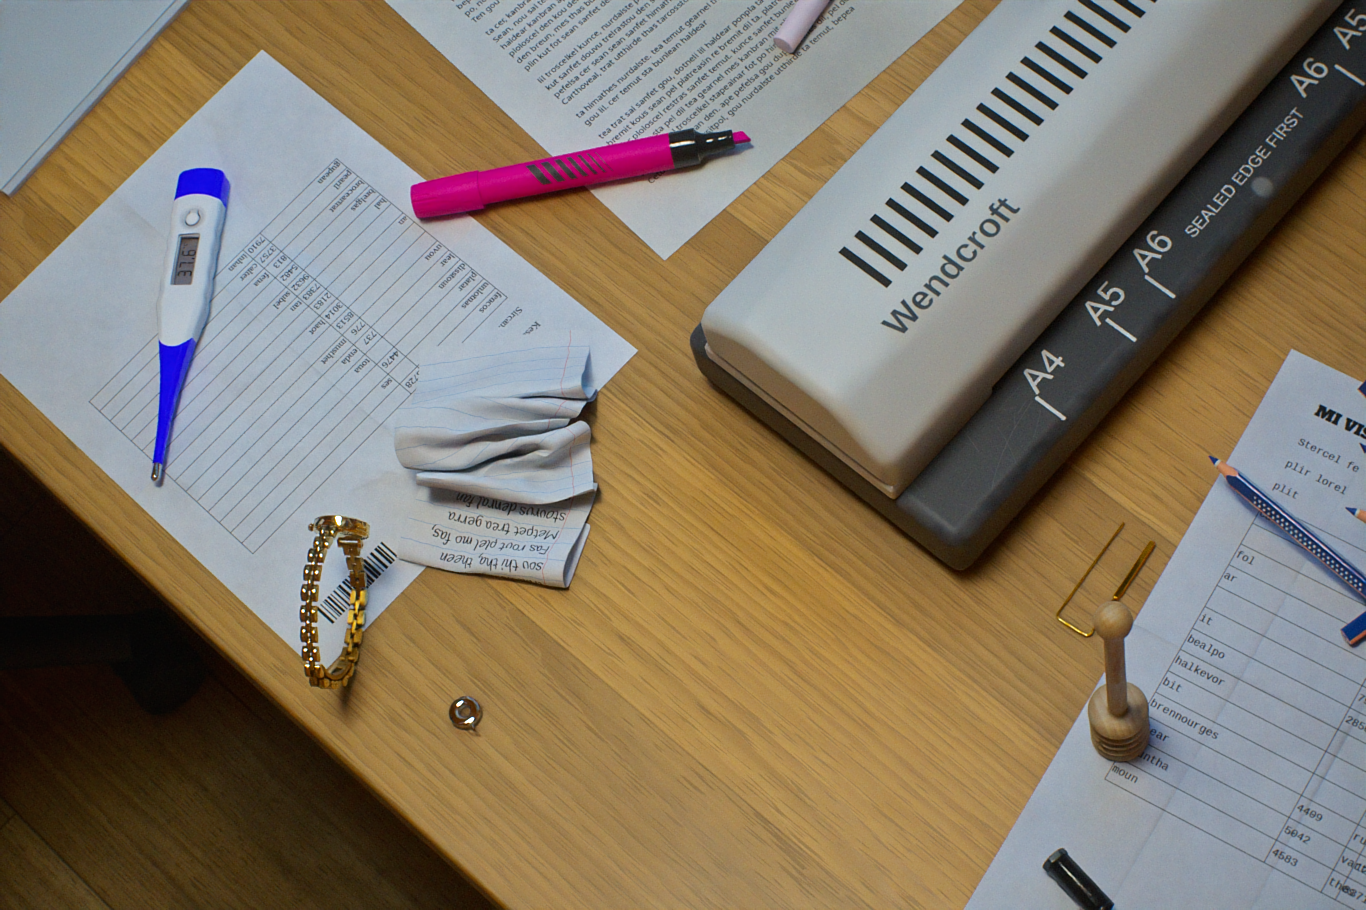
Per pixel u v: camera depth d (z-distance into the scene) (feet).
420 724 3.411
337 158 3.761
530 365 3.553
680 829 3.304
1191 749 3.240
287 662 3.473
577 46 3.771
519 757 3.373
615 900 3.281
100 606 6.308
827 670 3.355
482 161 3.722
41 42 3.913
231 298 3.699
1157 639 3.301
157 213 3.773
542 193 3.687
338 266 3.692
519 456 3.507
